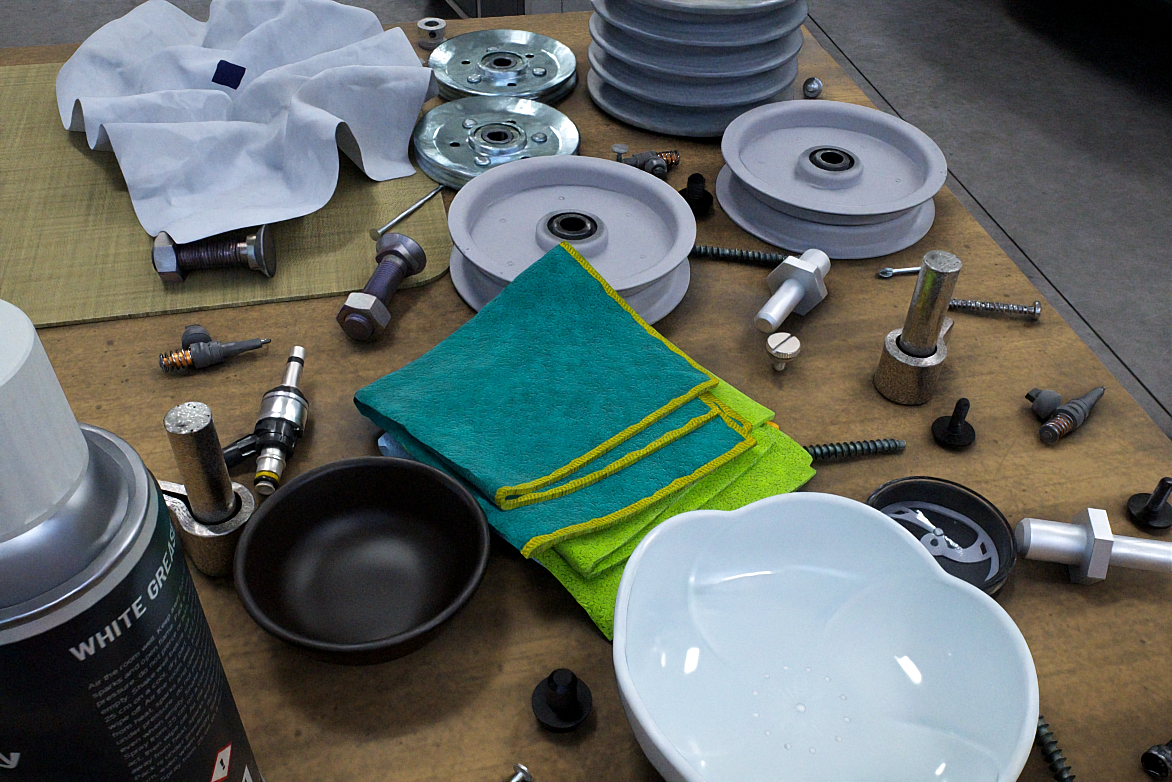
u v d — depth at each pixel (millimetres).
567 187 595
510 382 459
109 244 567
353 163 636
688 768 309
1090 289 2035
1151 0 2375
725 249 577
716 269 573
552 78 714
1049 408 485
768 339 505
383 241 539
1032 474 467
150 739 257
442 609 389
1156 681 391
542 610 406
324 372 502
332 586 402
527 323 487
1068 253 2123
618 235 562
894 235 593
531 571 419
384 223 590
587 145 665
